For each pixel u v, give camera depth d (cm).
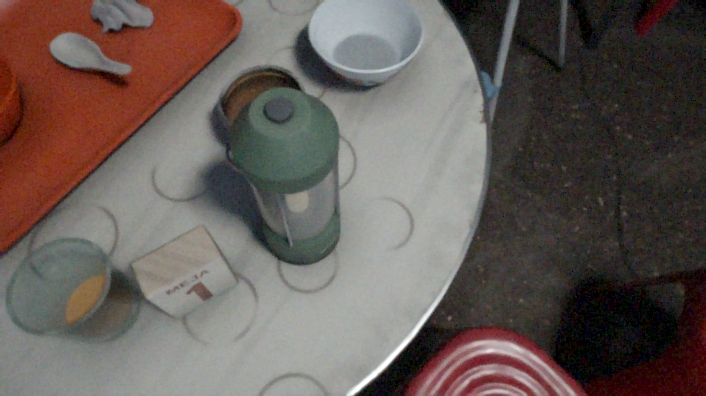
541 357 70.3
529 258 125.0
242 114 31.2
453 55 59.2
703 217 131.4
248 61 58.2
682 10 169.5
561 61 151.2
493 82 114.8
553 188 134.9
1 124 47.4
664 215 131.5
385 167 51.5
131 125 50.5
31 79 55.9
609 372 112.1
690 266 124.7
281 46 59.4
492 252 125.6
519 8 168.7
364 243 47.3
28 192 49.0
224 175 50.7
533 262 124.5
